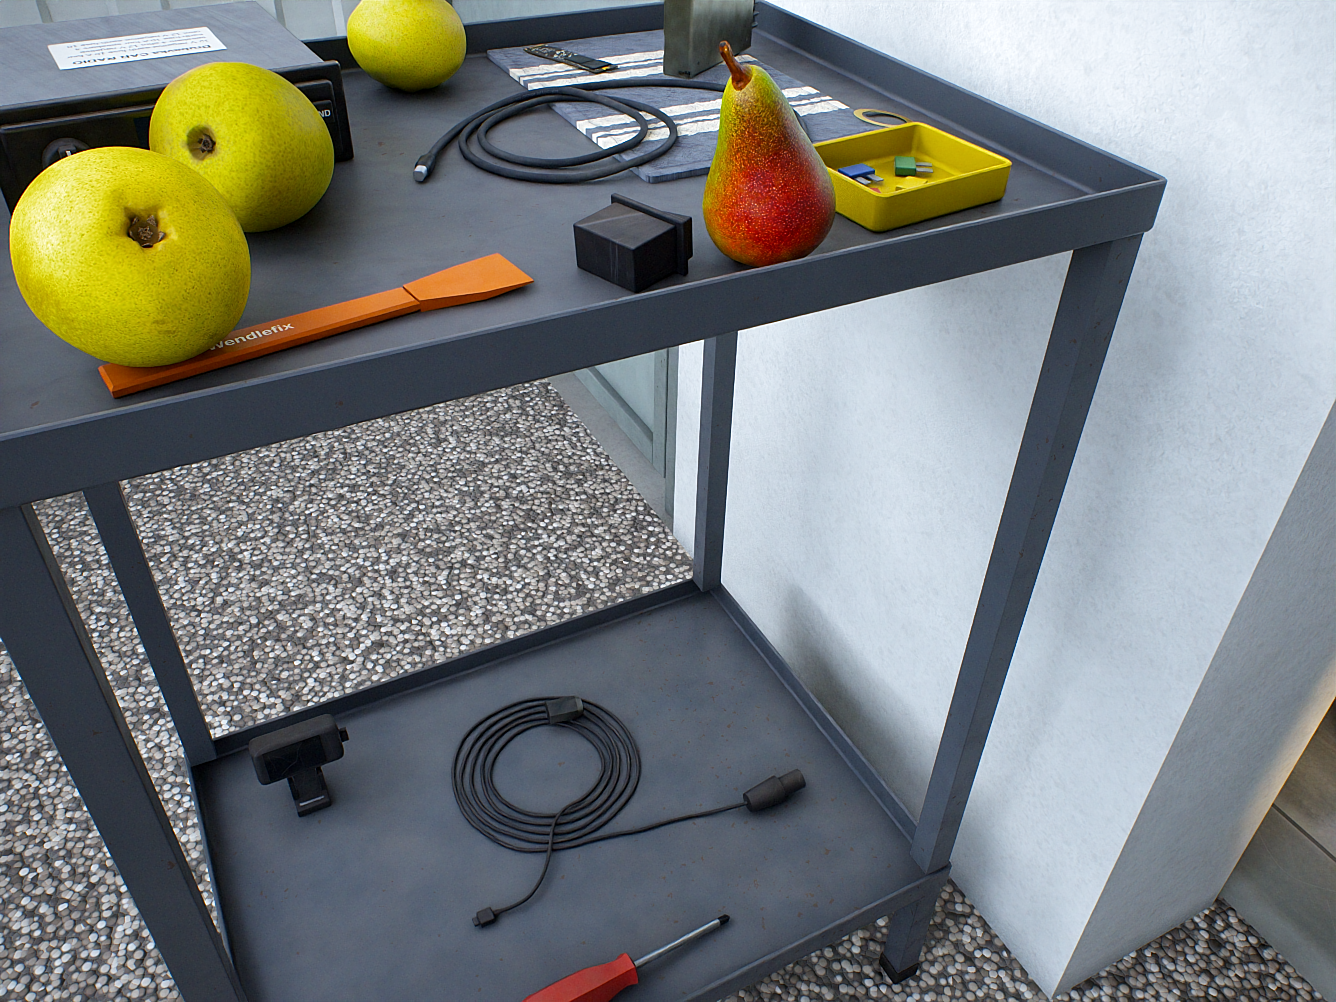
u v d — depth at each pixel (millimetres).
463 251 551
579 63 787
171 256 405
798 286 503
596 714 1138
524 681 1177
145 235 408
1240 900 1170
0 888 1151
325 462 1767
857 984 1087
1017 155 673
